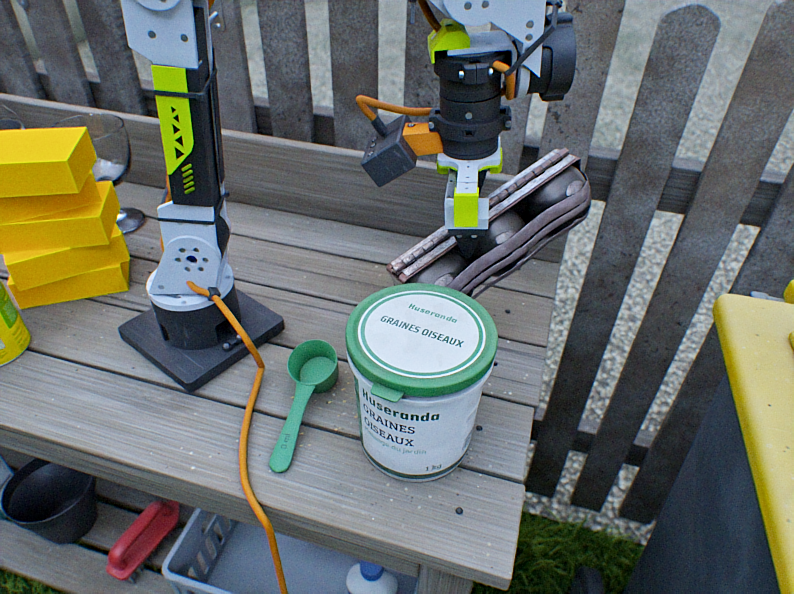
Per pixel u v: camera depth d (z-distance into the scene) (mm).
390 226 891
